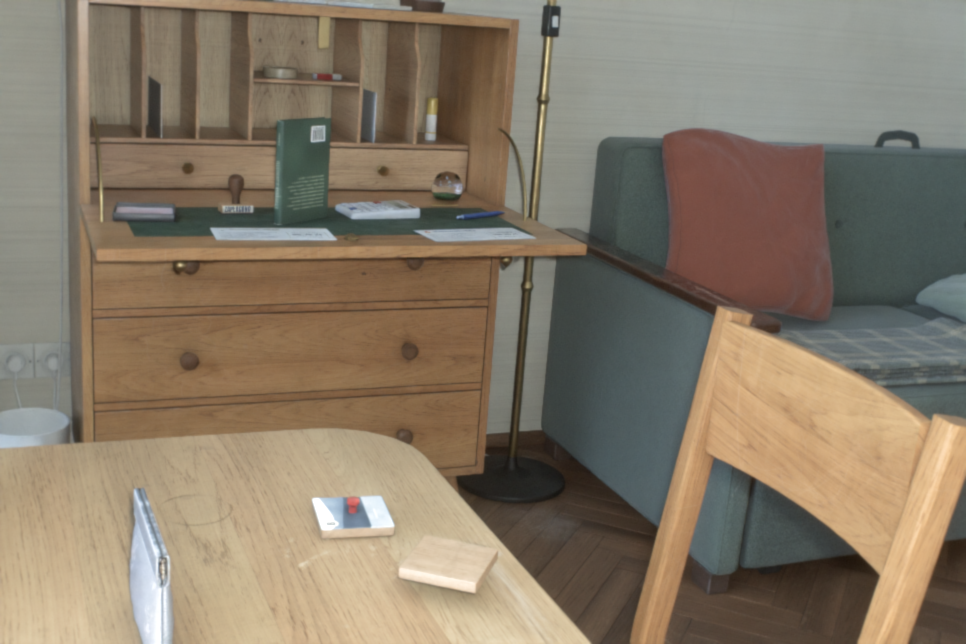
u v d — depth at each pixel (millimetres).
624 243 2969
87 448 1082
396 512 1002
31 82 2539
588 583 2496
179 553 899
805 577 2594
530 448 3229
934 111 3483
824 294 2974
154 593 726
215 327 2390
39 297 2672
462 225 2294
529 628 832
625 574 2549
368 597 857
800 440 1143
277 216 2164
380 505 990
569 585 2481
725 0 3118
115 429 2370
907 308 3314
